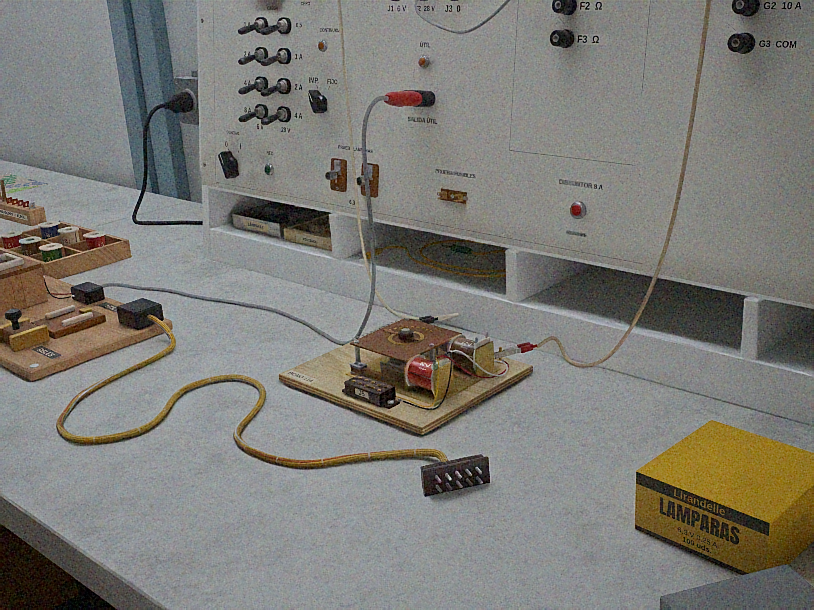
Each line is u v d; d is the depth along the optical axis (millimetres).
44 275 1515
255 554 814
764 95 936
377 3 1252
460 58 1176
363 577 776
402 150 1264
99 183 2166
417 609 735
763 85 935
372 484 906
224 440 1005
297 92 1382
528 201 1142
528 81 1116
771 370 976
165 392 1122
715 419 983
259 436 1008
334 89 1330
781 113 928
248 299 1399
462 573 773
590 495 866
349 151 1330
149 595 771
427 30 1204
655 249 1041
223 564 803
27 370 1172
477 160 1184
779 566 691
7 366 1208
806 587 668
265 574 787
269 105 1427
